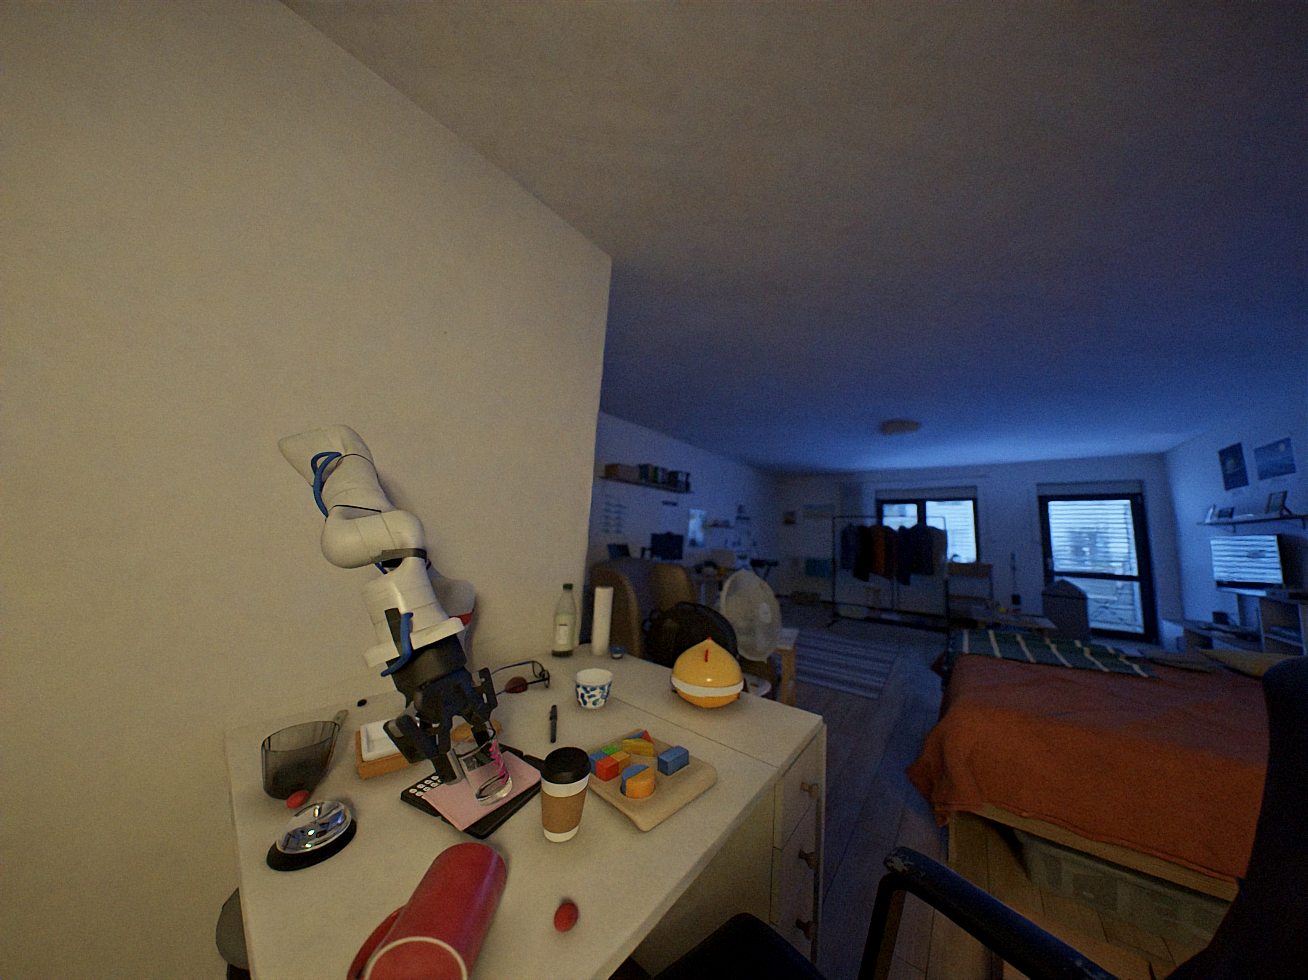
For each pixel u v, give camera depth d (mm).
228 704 698
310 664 795
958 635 2111
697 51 862
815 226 1362
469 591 837
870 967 469
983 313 1818
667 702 883
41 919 522
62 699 559
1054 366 2301
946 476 5408
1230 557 2948
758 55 863
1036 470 4798
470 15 807
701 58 875
